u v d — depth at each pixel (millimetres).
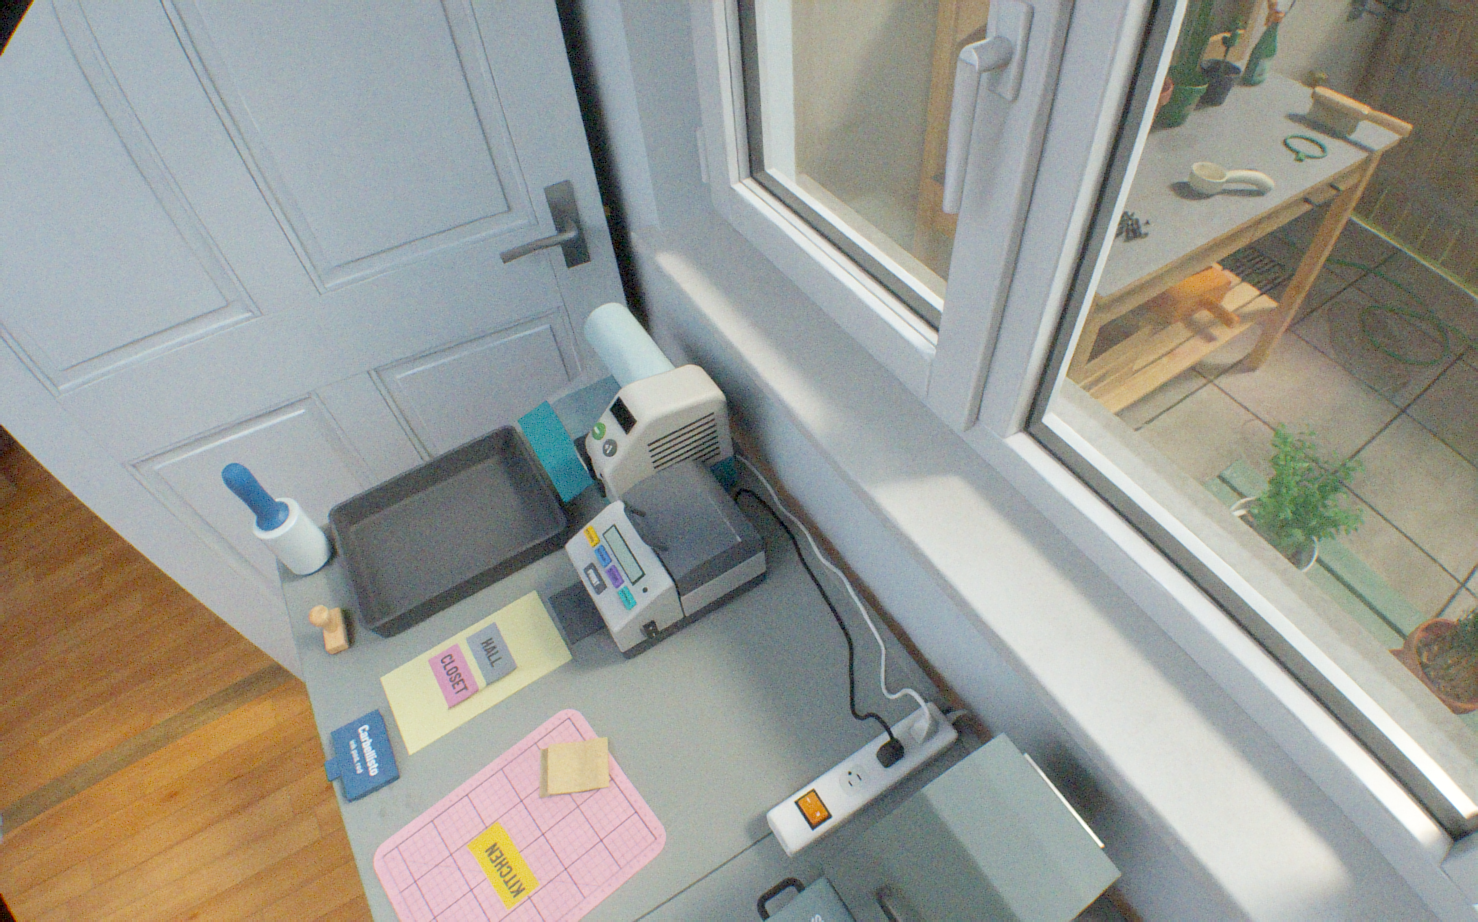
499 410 1389
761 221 992
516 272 1196
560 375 1391
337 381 1195
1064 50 501
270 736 1703
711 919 787
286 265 1021
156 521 1218
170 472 1169
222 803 1603
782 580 1041
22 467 2308
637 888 810
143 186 859
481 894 807
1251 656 627
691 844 837
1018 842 604
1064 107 526
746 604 1021
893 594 999
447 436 1381
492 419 1398
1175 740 636
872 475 833
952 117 530
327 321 1112
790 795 865
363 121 934
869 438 866
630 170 1130
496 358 1303
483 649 995
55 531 2123
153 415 1082
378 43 875
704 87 951
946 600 865
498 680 968
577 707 943
